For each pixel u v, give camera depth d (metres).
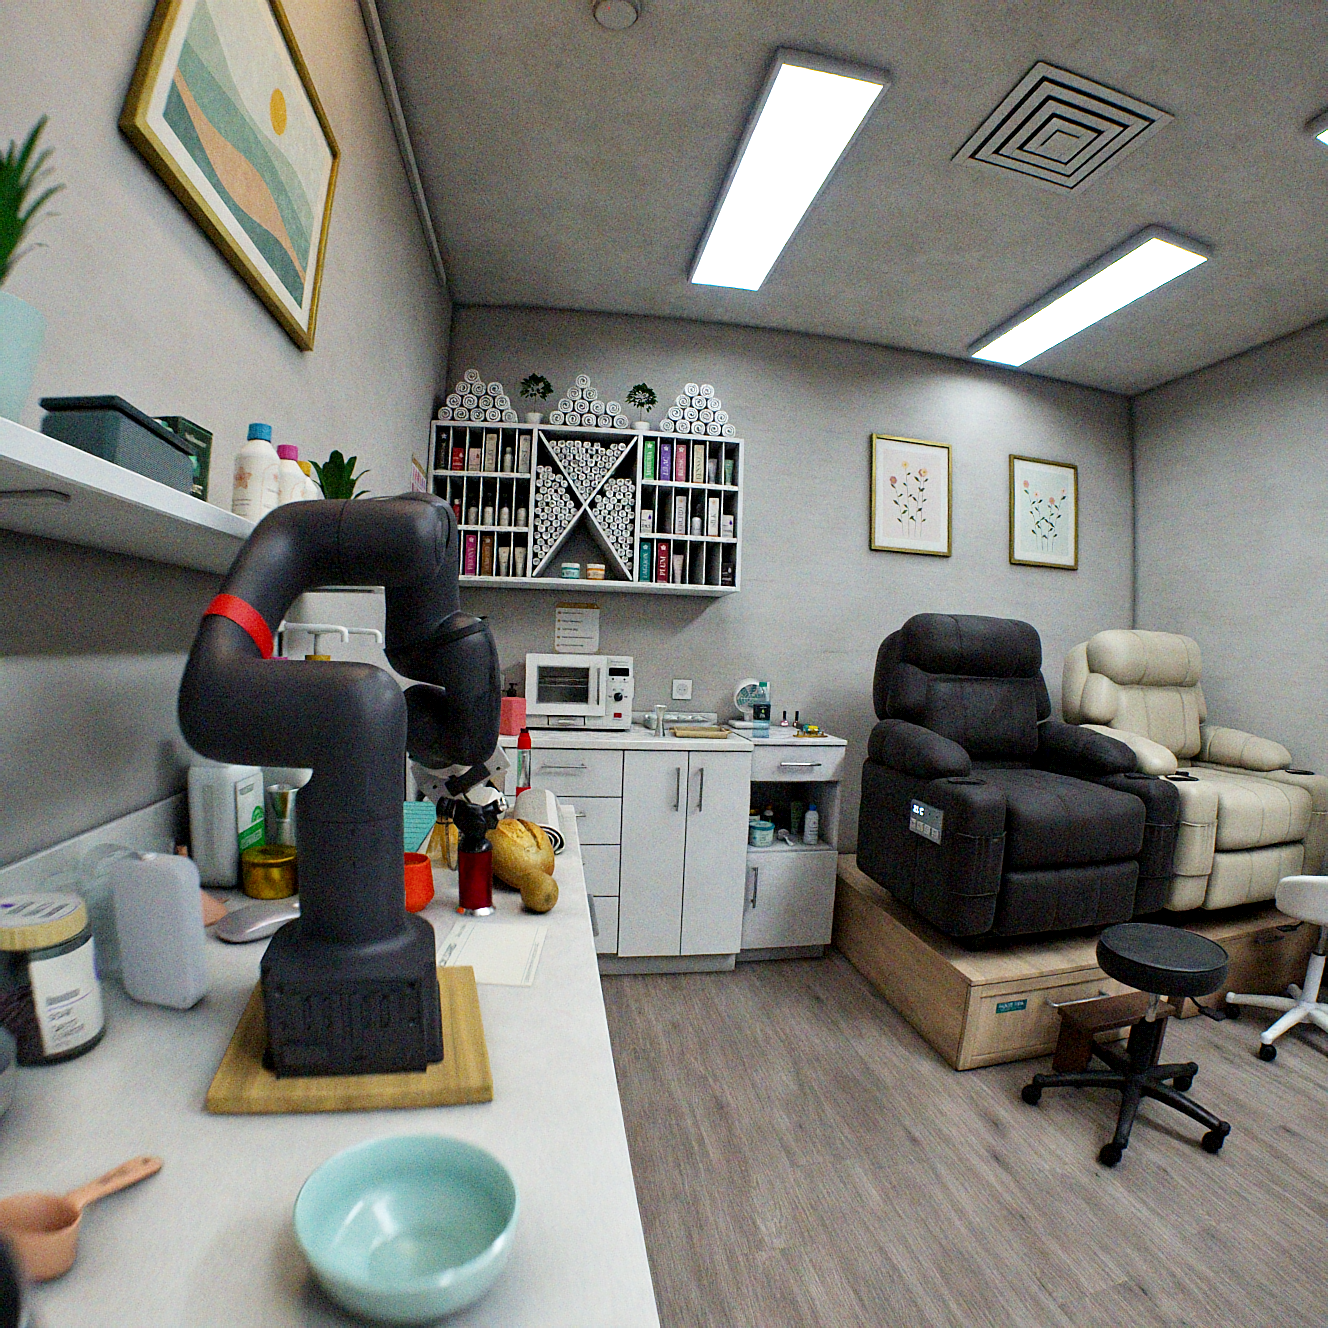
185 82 0.625
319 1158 0.369
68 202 0.505
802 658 3.111
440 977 0.599
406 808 1.289
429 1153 0.341
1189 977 1.395
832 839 2.682
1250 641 2.612
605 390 2.937
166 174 0.641
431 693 0.769
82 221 0.533
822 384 3.060
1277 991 2.105
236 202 0.824
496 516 2.612
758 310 2.841
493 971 0.653
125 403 0.472
